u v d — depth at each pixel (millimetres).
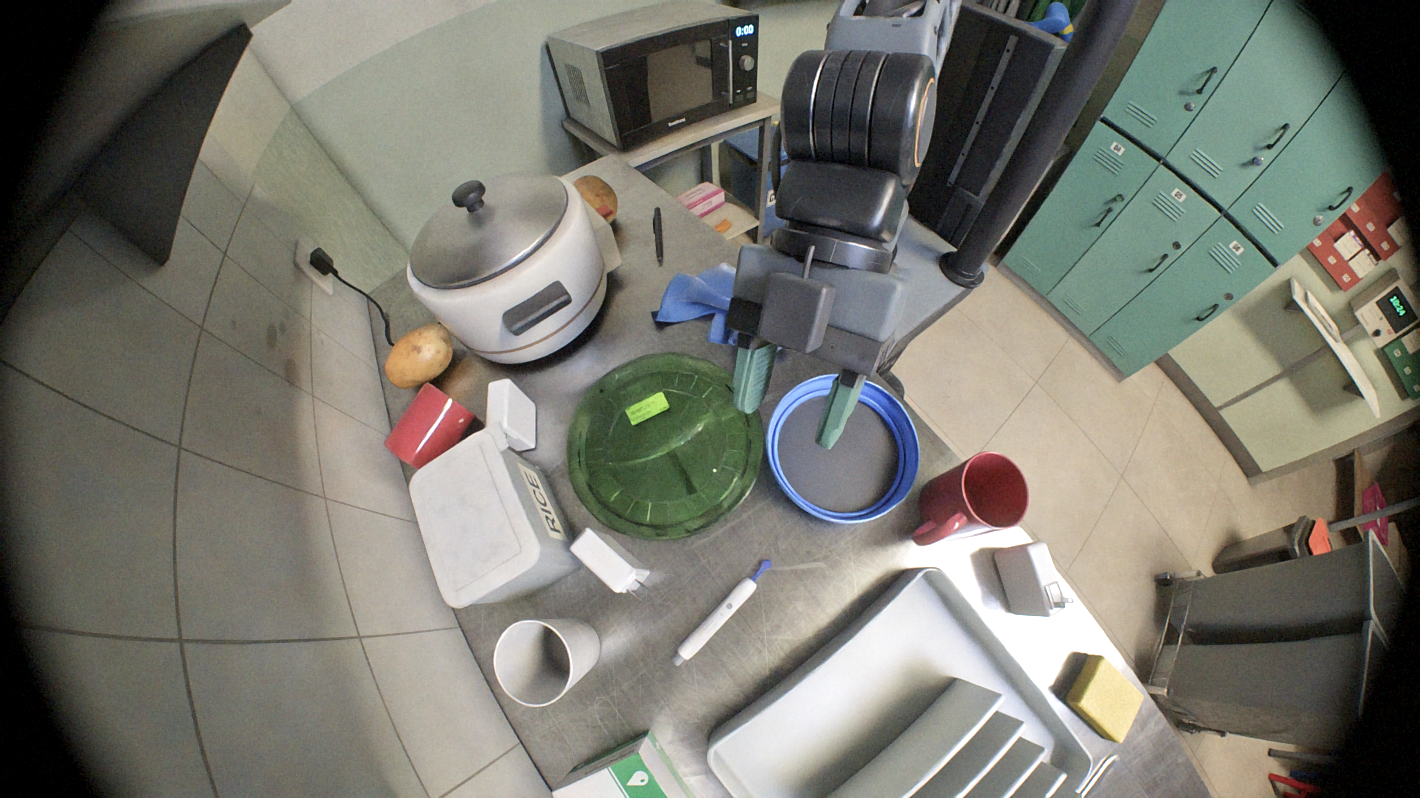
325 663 192
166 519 128
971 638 339
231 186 300
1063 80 279
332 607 231
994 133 446
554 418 485
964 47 392
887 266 192
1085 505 1201
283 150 479
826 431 228
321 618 214
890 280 174
